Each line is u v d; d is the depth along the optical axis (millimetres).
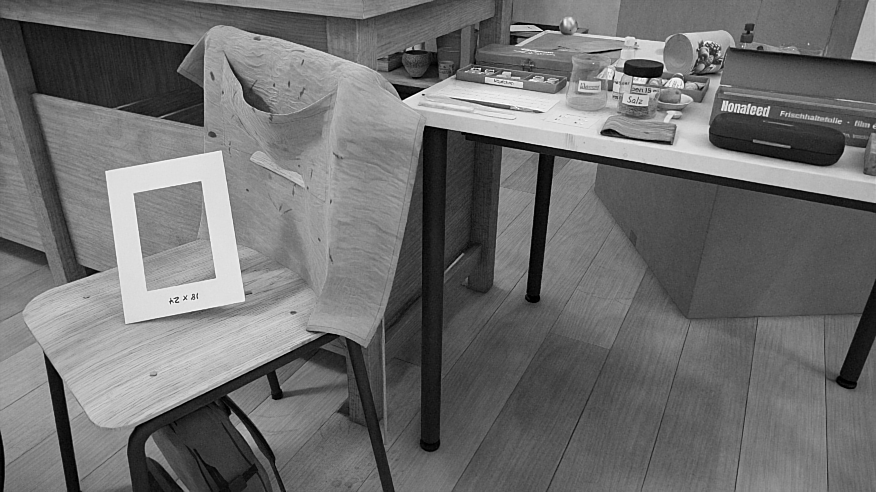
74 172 1614
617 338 1753
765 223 1711
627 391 1567
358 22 1044
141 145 1459
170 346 949
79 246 1740
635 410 1509
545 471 1346
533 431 1445
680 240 1865
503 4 1562
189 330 984
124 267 1006
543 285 1985
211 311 1029
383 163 907
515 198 2549
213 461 1047
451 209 1706
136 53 1870
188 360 922
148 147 1451
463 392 1555
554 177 2744
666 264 1961
